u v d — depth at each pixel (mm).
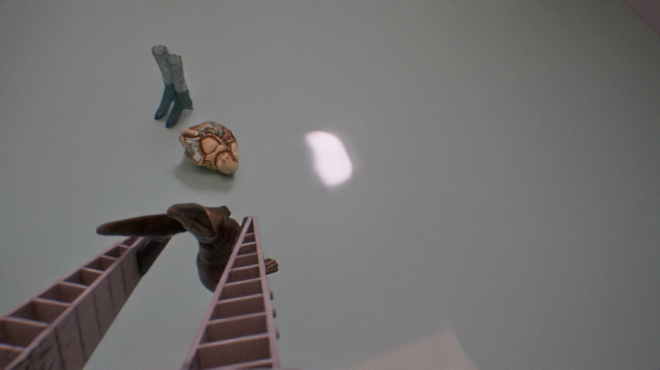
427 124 435
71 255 351
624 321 343
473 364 322
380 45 489
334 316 336
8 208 370
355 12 516
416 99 451
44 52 462
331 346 324
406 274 355
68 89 438
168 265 350
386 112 440
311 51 480
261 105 438
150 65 459
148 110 429
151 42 476
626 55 498
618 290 356
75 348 122
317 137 421
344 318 335
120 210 373
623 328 340
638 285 359
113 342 319
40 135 409
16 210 369
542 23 520
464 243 371
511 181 405
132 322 327
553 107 453
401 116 439
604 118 449
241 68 463
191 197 382
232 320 115
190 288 342
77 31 480
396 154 415
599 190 404
